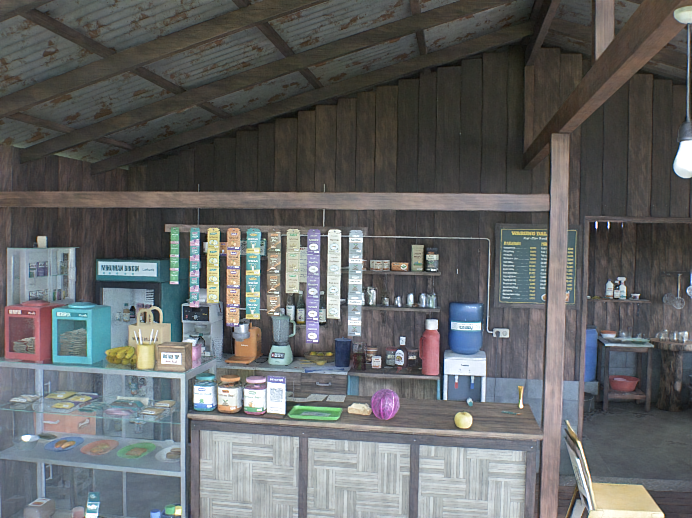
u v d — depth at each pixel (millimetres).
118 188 5470
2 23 2662
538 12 4325
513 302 5131
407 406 3618
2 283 4051
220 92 3967
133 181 5617
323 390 4901
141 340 3533
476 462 3156
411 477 3192
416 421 3321
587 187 5031
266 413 3376
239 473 3343
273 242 3589
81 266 4950
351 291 3530
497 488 3140
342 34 3958
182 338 5424
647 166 4957
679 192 4924
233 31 3080
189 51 3560
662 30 1649
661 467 5273
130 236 5635
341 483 3261
